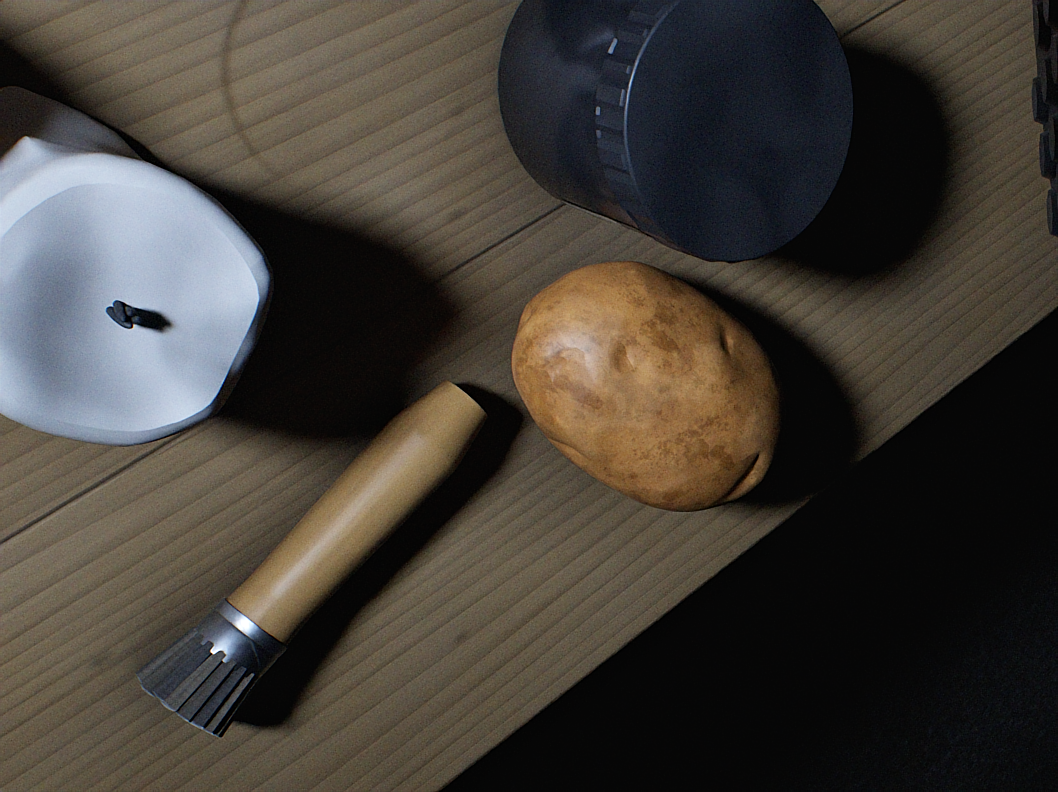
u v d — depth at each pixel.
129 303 0.383
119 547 0.465
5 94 0.401
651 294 0.513
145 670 0.471
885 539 1.883
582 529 0.582
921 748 2.064
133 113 0.430
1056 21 0.088
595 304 0.505
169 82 0.434
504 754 1.585
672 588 0.623
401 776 0.561
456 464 0.510
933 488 1.914
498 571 0.562
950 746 2.108
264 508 0.493
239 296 0.394
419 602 0.543
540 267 0.534
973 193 0.670
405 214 0.494
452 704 0.567
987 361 0.712
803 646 1.843
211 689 0.472
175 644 0.478
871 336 0.655
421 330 0.511
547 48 0.478
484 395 0.535
